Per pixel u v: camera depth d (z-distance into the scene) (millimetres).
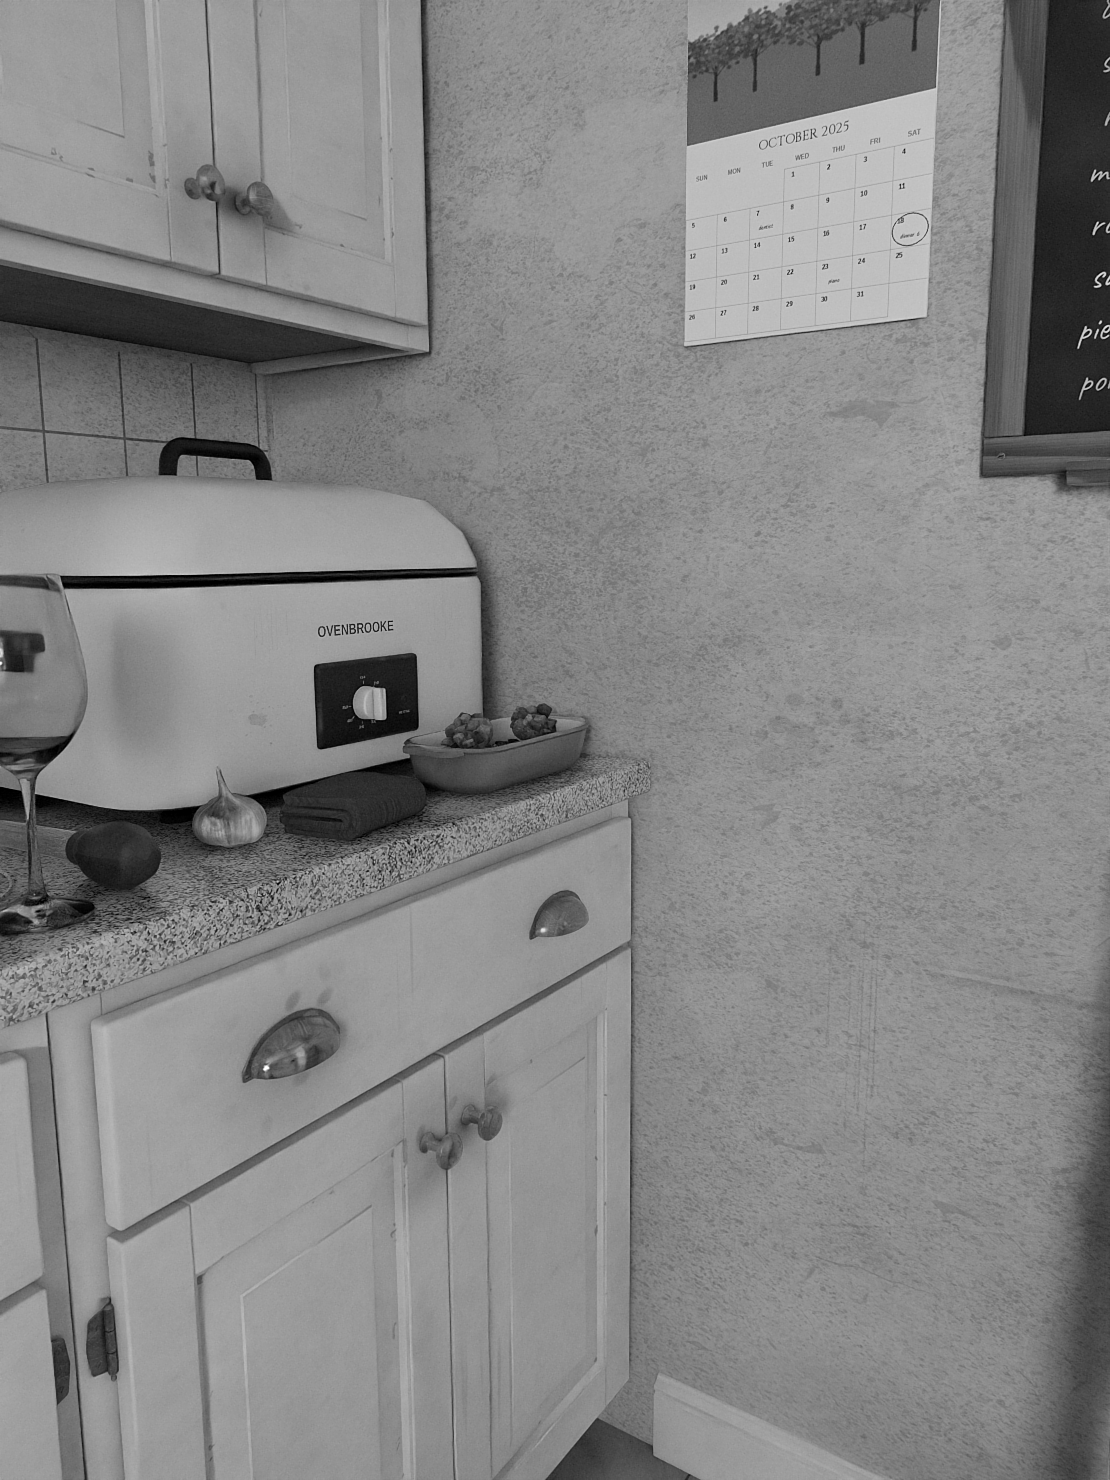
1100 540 1014
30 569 976
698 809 1287
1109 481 960
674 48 1179
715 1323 1371
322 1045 860
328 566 1068
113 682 934
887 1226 1224
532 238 1309
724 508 1218
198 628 947
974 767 1105
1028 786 1079
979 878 1117
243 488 1040
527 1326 1192
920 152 1050
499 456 1378
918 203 1057
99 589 927
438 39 1345
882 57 1057
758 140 1135
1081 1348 1123
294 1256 894
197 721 956
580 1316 1285
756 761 1237
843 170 1092
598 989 1253
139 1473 781
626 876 1283
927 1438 1231
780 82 1115
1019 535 1053
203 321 1265
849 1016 1216
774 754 1224
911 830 1149
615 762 1274
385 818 961
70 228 966
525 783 1163
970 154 1032
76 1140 739
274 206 1155
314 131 1185
